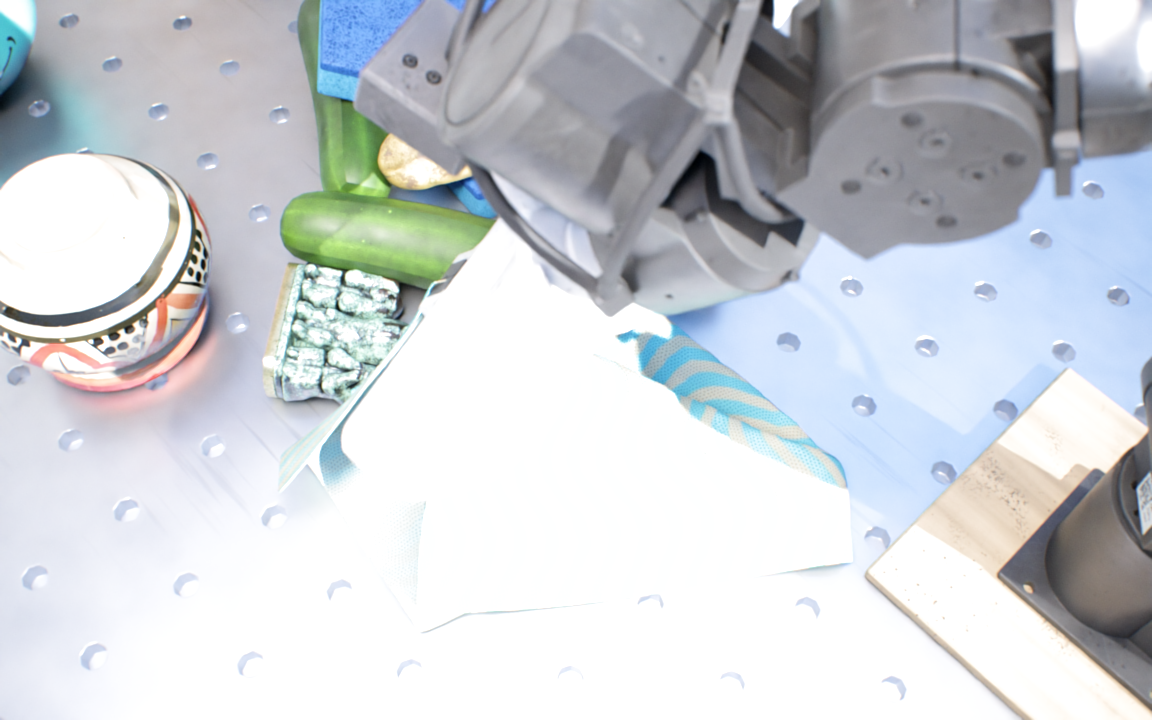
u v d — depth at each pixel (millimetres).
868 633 554
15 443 599
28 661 543
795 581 567
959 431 608
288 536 576
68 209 560
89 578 563
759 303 646
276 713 533
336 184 638
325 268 623
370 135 651
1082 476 585
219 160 693
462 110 325
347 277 622
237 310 641
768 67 333
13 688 536
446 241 610
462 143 318
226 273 653
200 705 534
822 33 307
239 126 706
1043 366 628
